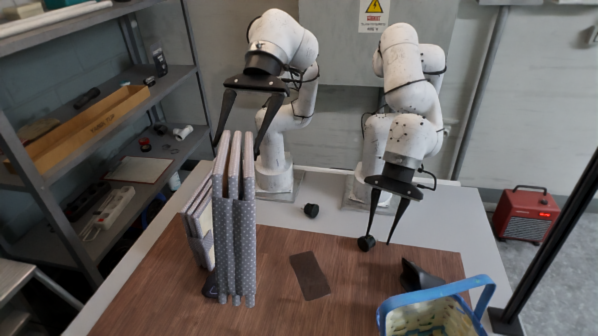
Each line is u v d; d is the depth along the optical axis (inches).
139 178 67.12
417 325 27.14
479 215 39.38
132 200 61.77
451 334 26.86
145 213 69.55
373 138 36.77
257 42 21.70
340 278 33.13
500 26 60.77
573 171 75.88
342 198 43.12
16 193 54.68
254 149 20.50
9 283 35.14
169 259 36.15
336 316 29.87
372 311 30.08
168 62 83.61
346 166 89.55
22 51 53.46
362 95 77.06
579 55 62.51
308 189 44.97
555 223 21.94
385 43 28.16
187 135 81.22
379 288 31.98
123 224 56.60
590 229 76.69
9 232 54.10
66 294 39.74
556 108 68.93
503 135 74.84
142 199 61.87
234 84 22.57
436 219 39.21
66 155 45.53
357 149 85.72
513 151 76.46
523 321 59.84
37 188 40.14
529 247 73.42
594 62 62.58
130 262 36.16
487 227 37.76
